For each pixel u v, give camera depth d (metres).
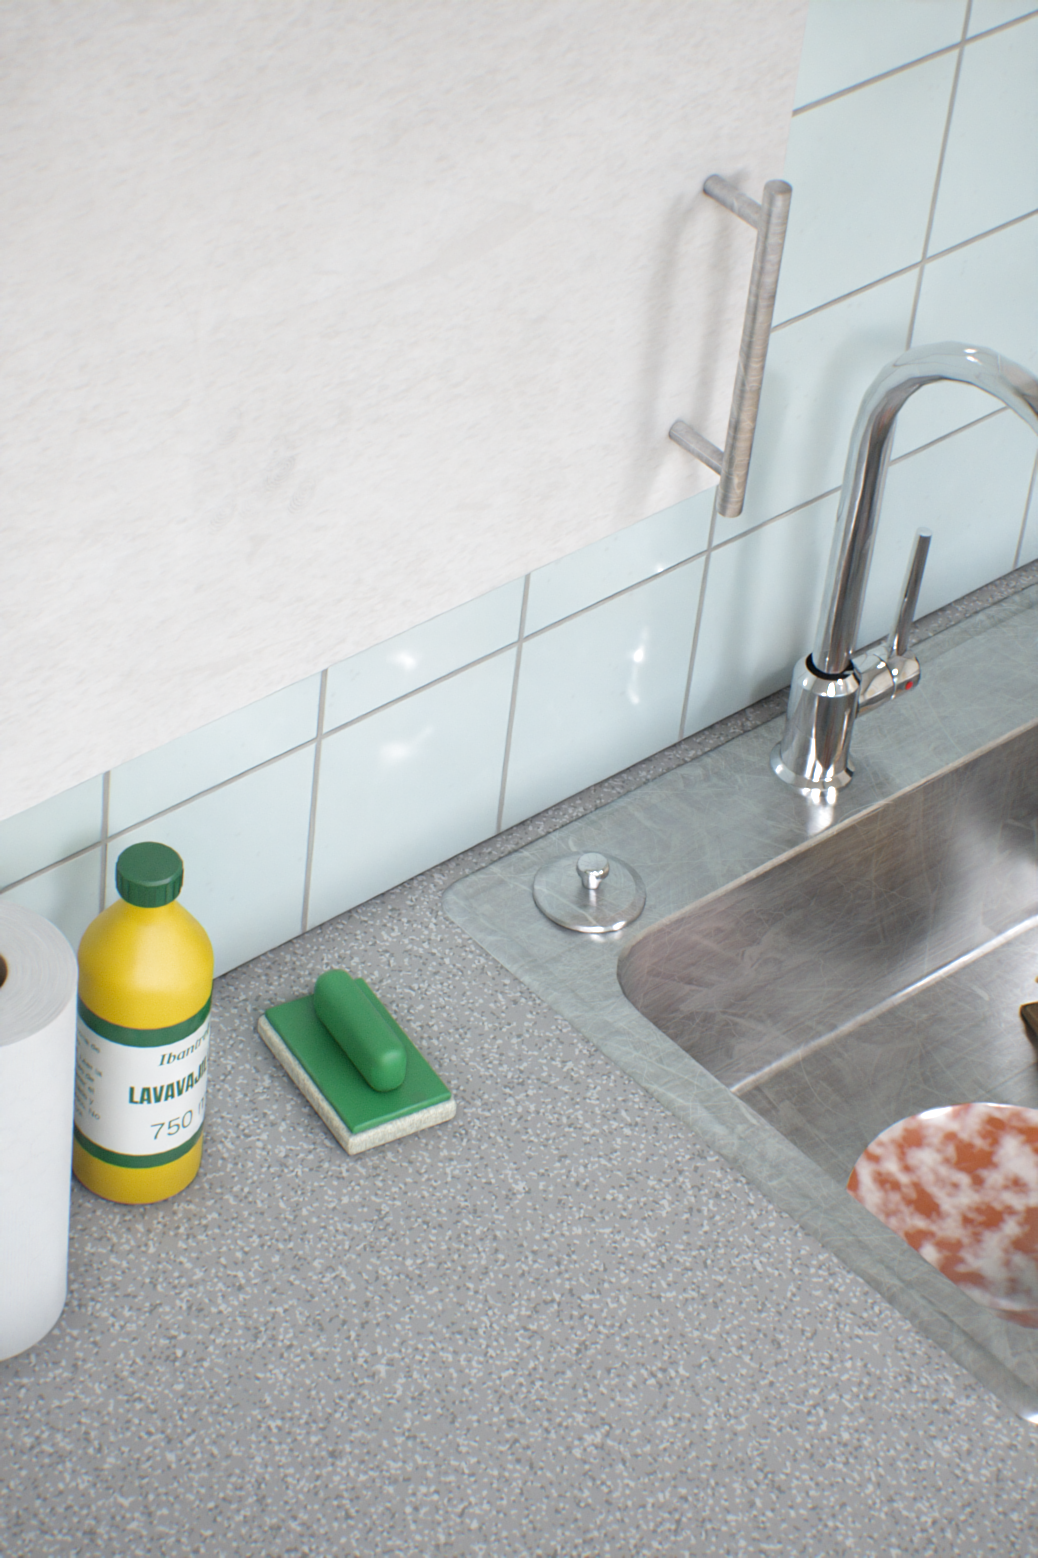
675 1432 2.286
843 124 2.463
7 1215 2.209
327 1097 2.423
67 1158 2.234
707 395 1.928
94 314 1.628
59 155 1.568
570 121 1.756
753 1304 2.360
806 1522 2.249
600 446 1.894
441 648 2.479
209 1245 2.354
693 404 1.925
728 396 1.940
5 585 1.678
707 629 2.657
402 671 2.466
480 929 2.558
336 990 2.439
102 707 1.760
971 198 2.593
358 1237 2.369
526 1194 2.405
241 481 1.741
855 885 2.705
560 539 1.913
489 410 1.826
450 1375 2.301
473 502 1.854
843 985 2.754
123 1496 2.219
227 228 1.651
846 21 2.411
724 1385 2.314
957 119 2.537
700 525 2.589
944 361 2.444
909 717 2.745
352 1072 2.436
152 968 2.266
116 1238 2.352
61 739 1.754
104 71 1.560
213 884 2.456
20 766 1.745
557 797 2.647
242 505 1.749
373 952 2.540
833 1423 2.301
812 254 2.513
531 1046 2.494
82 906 2.384
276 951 2.533
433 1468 2.252
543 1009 2.518
